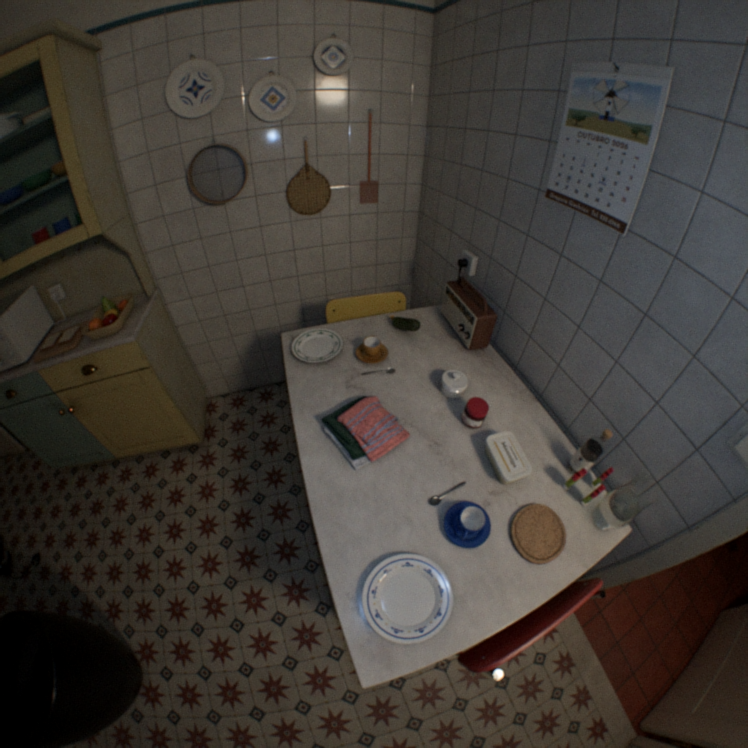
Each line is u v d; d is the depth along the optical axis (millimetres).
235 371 1753
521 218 823
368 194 1322
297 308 1625
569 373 784
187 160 922
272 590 1030
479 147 890
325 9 672
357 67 891
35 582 696
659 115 314
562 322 775
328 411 850
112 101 608
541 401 924
